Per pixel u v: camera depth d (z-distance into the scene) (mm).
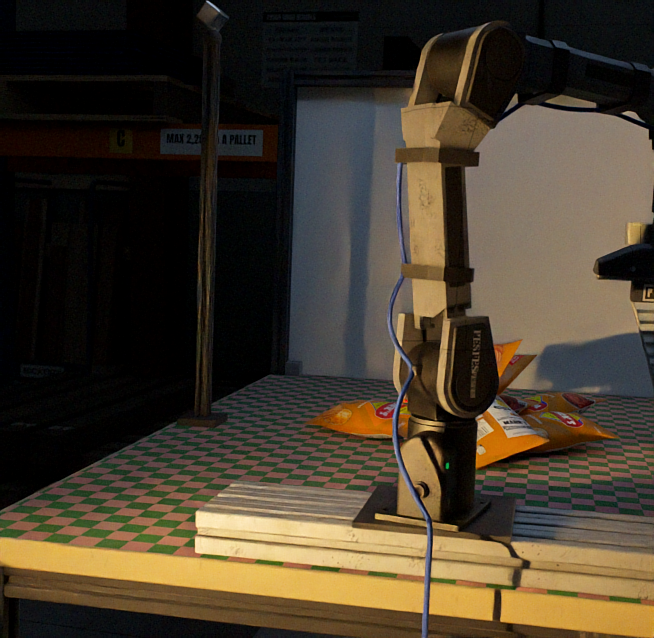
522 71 908
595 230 1962
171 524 1041
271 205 6566
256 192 6583
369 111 2028
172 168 4033
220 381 6682
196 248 6714
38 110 3125
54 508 1082
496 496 1015
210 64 1505
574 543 892
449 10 6192
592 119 1945
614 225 1954
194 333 6768
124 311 6863
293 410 1695
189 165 4015
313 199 2066
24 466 3238
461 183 909
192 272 6735
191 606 957
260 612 946
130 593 976
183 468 1275
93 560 961
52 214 6930
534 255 1989
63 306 6824
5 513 1057
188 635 2600
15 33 3028
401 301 2049
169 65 3210
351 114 2036
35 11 6847
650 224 1138
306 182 2066
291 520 932
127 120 2869
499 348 1473
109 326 6731
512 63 900
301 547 932
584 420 1460
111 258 6754
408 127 916
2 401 3557
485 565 900
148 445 1396
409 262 2039
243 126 2845
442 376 904
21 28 6882
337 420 1492
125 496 1138
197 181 6673
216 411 1661
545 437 1406
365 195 2045
